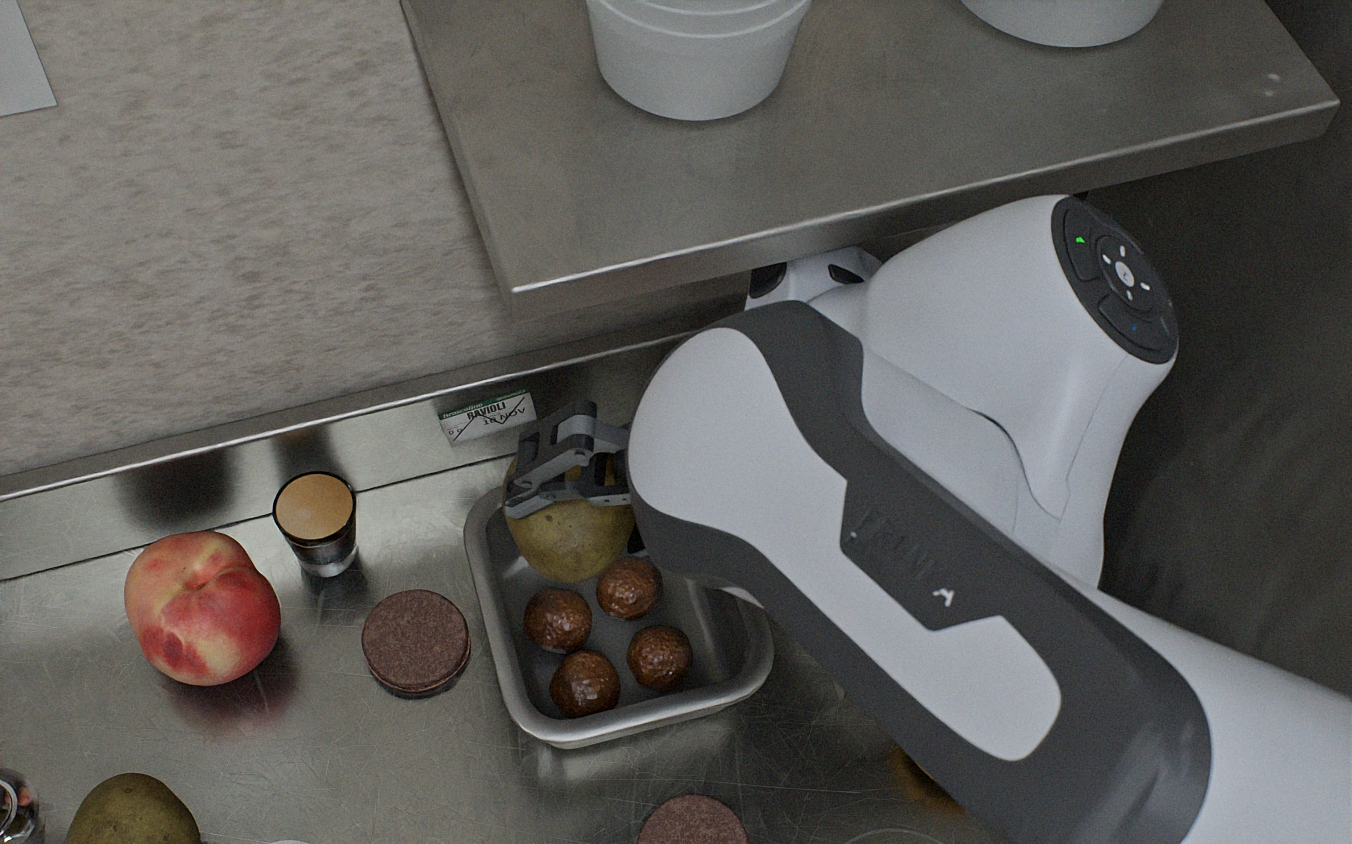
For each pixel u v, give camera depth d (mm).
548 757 951
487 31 661
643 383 1046
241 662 927
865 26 672
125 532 999
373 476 1036
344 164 831
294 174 825
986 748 390
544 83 646
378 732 955
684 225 608
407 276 921
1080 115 648
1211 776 360
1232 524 920
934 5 681
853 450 460
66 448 953
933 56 664
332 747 949
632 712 899
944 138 638
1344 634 840
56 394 909
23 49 706
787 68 656
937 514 429
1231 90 659
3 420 913
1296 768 357
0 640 978
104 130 761
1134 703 367
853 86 652
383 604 987
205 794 930
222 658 916
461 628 980
